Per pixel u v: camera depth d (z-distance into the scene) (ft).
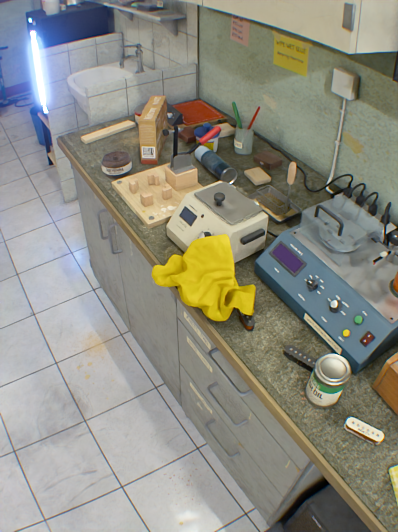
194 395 4.309
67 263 7.194
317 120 4.016
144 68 6.501
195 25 5.019
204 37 5.018
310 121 4.107
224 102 5.256
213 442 4.395
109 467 4.688
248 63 4.538
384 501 1.962
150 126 4.100
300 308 2.871
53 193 8.707
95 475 4.604
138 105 5.316
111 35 6.790
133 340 6.061
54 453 4.784
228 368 3.244
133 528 4.136
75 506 4.298
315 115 4.010
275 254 3.089
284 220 3.675
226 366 3.264
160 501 4.388
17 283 6.862
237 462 3.952
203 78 5.431
